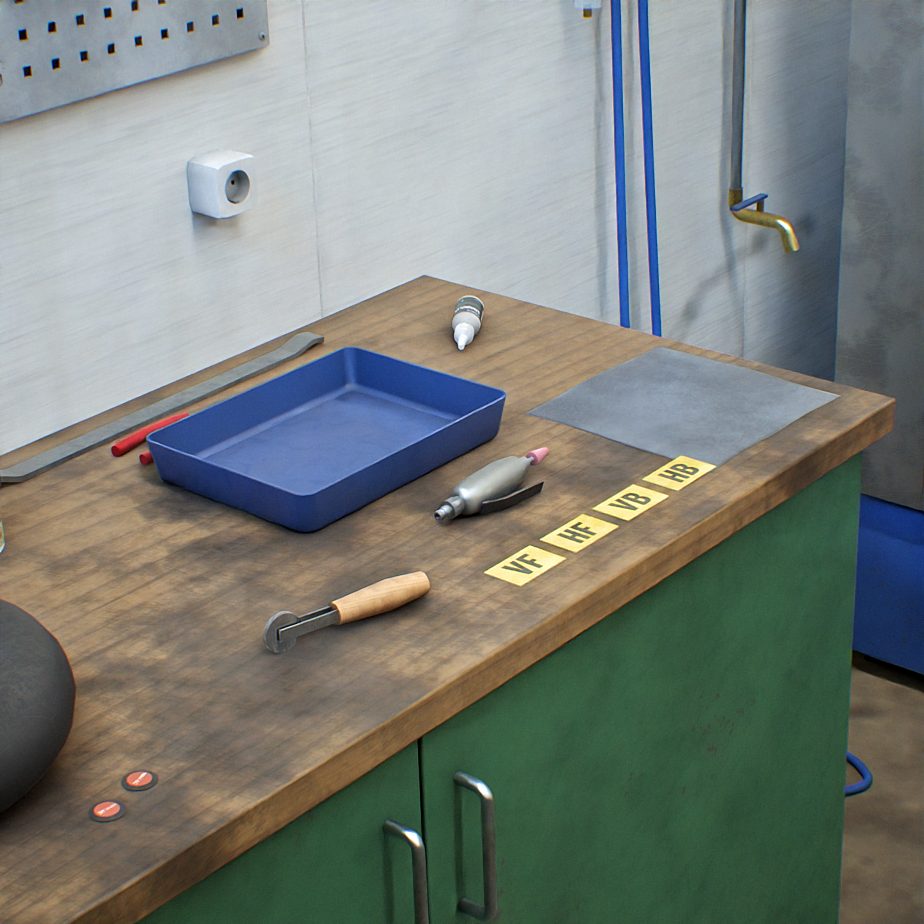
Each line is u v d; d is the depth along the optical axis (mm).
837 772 2534
